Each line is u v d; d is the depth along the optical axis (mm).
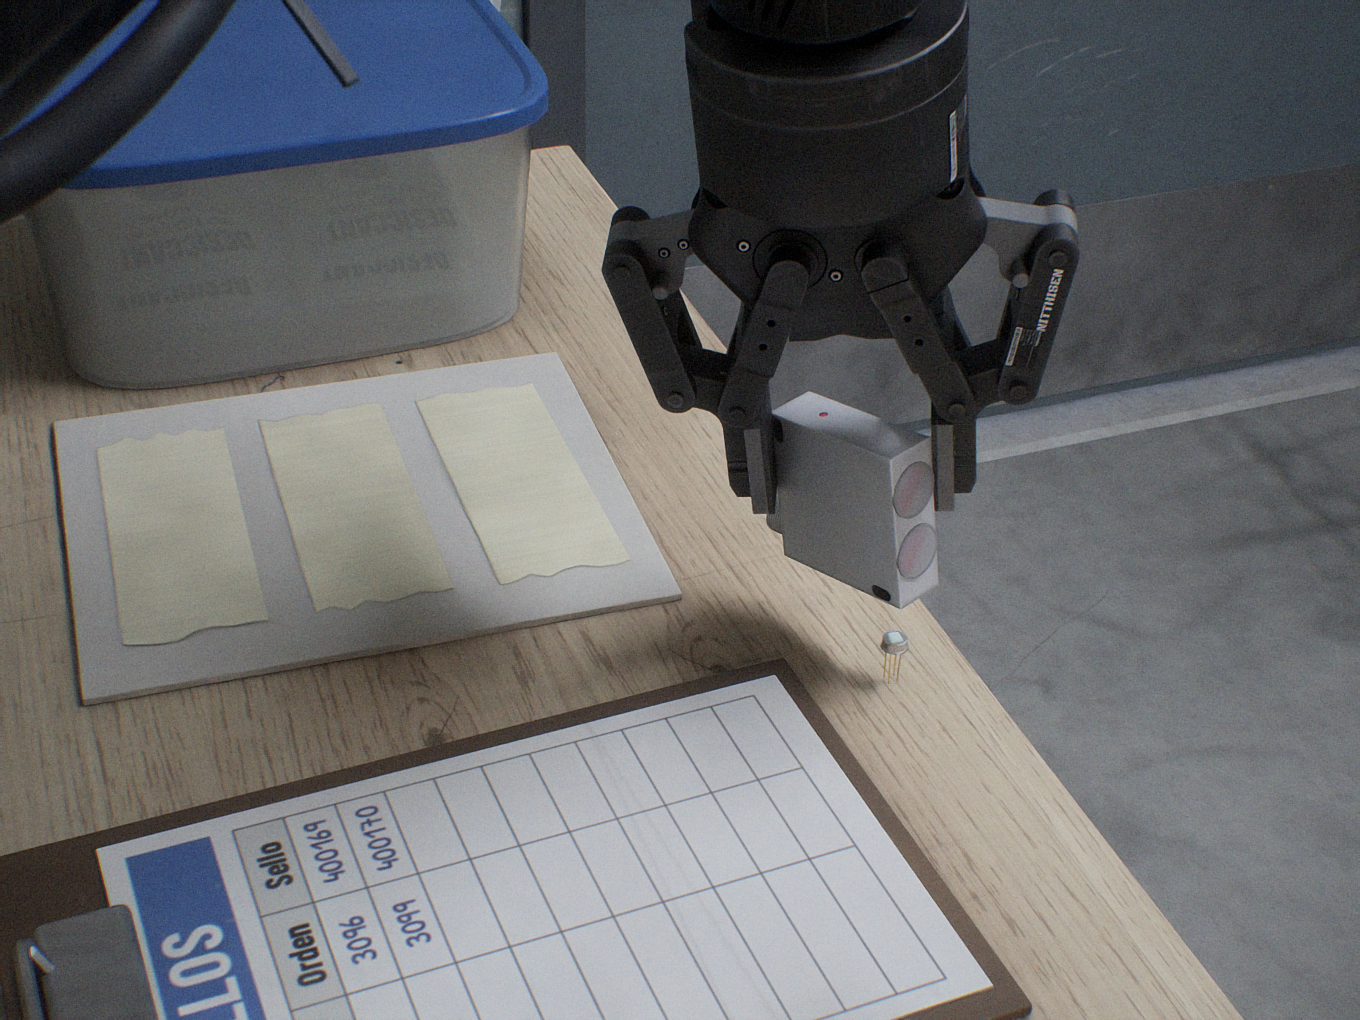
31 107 217
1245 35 2190
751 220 542
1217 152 2268
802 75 482
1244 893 1745
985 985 524
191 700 619
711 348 808
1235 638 2047
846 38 492
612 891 549
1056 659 2010
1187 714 1944
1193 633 2052
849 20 478
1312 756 1898
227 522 692
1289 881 1759
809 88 482
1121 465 2312
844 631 656
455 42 811
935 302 576
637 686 630
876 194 504
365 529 691
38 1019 475
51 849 558
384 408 758
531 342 808
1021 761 605
